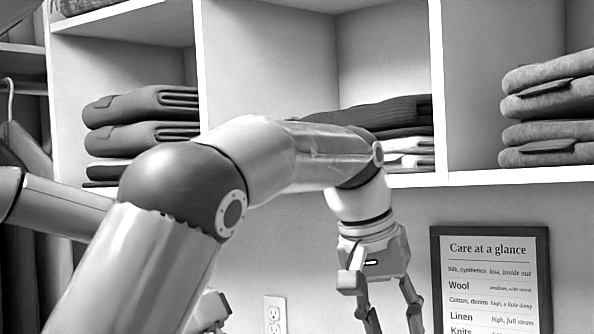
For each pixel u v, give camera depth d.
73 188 1.094
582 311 1.317
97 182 1.671
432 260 1.492
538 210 1.360
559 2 1.300
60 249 1.873
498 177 1.032
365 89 1.601
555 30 1.290
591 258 1.302
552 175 0.982
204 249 0.606
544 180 0.990
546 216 1.351
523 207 1.379
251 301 1.857
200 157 0.614
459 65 1.106
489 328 1.426
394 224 0.922
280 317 1.787
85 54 1.798
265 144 0.676
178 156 0.607
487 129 1.151
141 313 0.578
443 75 1.080
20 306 1.826
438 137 1.089
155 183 0.597
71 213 1.074
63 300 0.588
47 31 1.745
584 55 0.971
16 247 1.829
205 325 1.120
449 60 1.090
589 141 0.985
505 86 1.054
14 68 2.219
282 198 1.774
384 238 0.905
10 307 1.842
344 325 1.668
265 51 1.511
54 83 1.747
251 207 0.666
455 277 1.469
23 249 1.812
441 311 1.488
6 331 1.850
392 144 1.166
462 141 1.108
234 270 1.892
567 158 0.980
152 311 0.582
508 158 1.038
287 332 1.782
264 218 1.815
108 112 1.652
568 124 0.996
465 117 1.114
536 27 1.249
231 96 1.452
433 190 1.503
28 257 1.805
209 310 1.133
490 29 1.161
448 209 1.482
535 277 1.361
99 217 1.092
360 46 1.605
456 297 1.470
